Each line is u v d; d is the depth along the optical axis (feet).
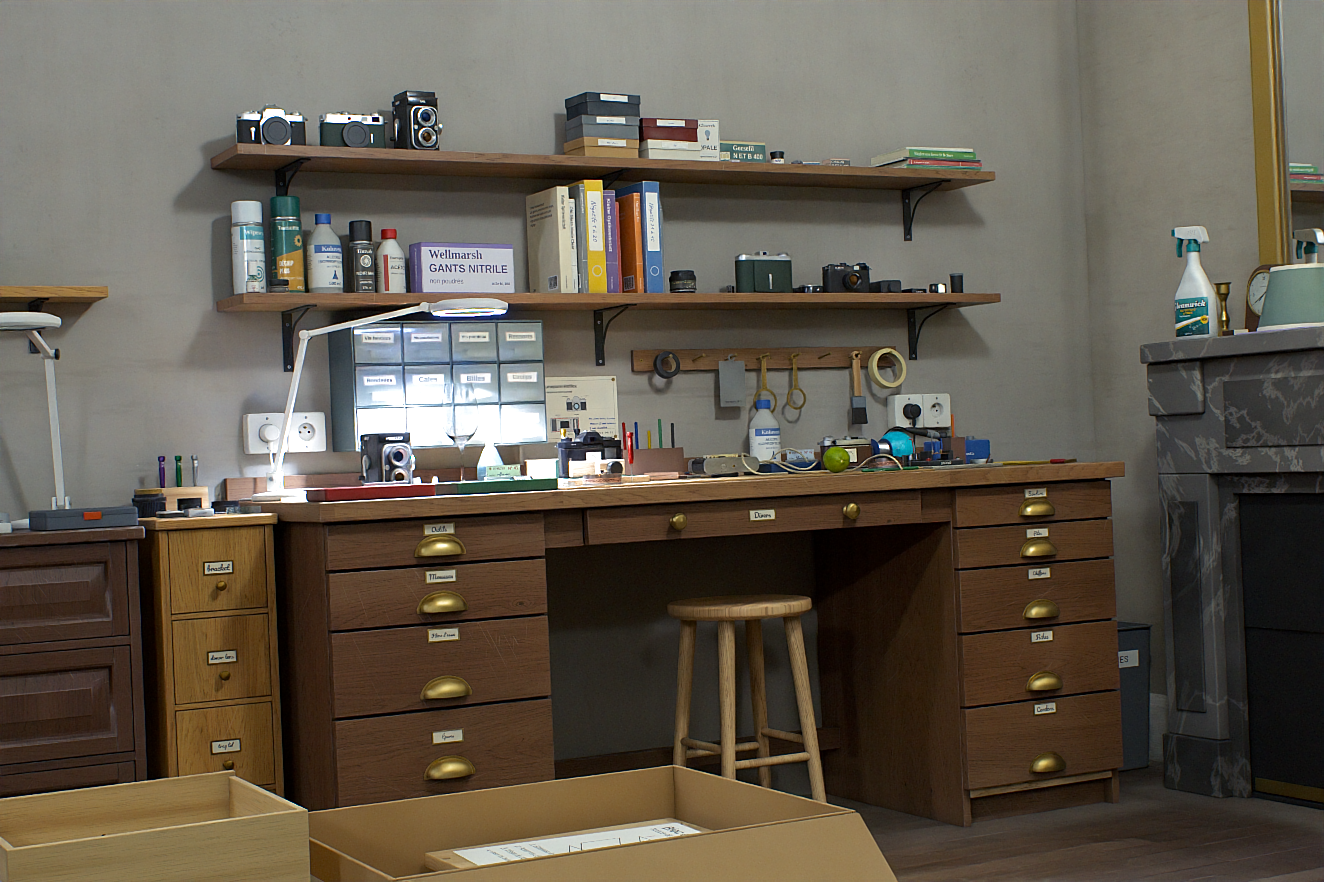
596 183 14.105
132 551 11.837
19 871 4.334
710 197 15.258
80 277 12.973
